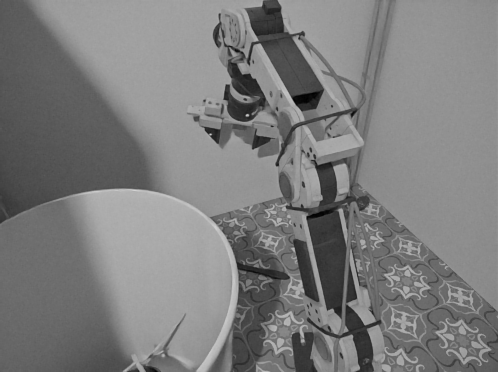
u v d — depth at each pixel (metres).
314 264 0.513
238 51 0.612
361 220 0.489
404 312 0.737
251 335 0.700
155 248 0.511
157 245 0.506
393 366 0.654
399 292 0.774
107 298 0.557
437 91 0.743
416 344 0.685
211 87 0.759
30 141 0.677
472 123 0.690
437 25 0.707
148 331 0.621
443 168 0.775
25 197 0.731
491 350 0.676
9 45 0.585
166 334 0.624
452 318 0.727
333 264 0.524
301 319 0.726
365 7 0.797
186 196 0.887
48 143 0.692
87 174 0.756
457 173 0.746
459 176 0.744
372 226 0.927
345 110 0.459
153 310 0.591
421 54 0.757
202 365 0.289
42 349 0.509
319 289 0.515
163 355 0.659
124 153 0.763
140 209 0.475
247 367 0.653
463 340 0.691
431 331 0.705
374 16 0.809
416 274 0.811
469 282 0.784
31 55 0.604
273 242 0.886
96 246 0.502
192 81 0.736
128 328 0.608
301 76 0.493
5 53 0.588
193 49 0.702
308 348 0.669
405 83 0.814
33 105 0.646
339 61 0.847
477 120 0.679
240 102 0.657
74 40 0.616
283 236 0.901
